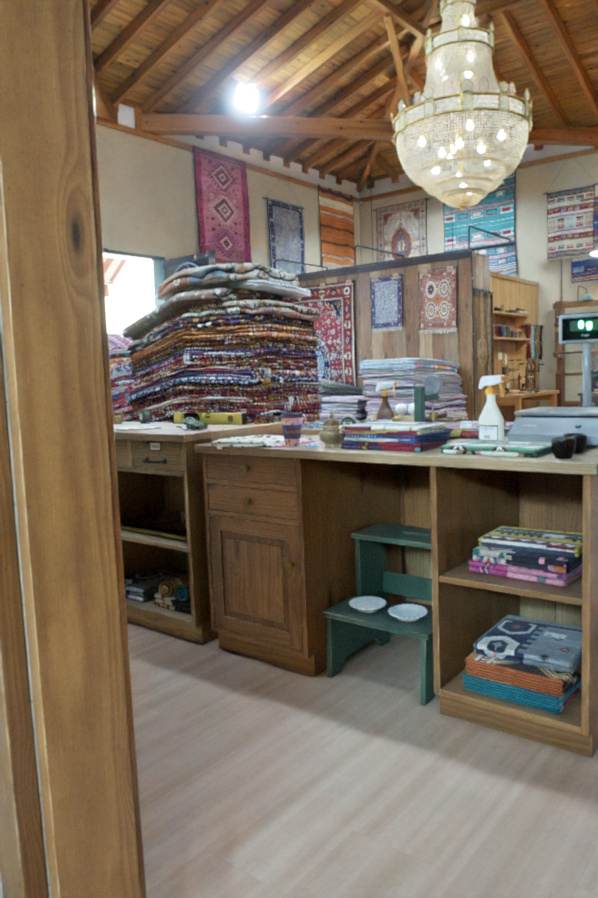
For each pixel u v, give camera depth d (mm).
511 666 2007
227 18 7234
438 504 2053
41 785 1035
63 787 1040
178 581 2951
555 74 8677
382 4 7308
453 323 7068
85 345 1052
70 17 1012
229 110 8661
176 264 8433
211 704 2267
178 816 1685
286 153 10374
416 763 1877
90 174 1049
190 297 3987
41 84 980
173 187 8719
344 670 2490
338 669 2459
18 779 1011
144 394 4321
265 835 1603
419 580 2577
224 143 9373
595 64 8395
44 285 995
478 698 2026
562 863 1468
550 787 1740
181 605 2873
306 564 2393
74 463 1043
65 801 1044
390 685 2355
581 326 2318
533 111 9456
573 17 7728
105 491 1088
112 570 1103
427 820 1634
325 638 2494
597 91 8862
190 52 7597
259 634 2549
